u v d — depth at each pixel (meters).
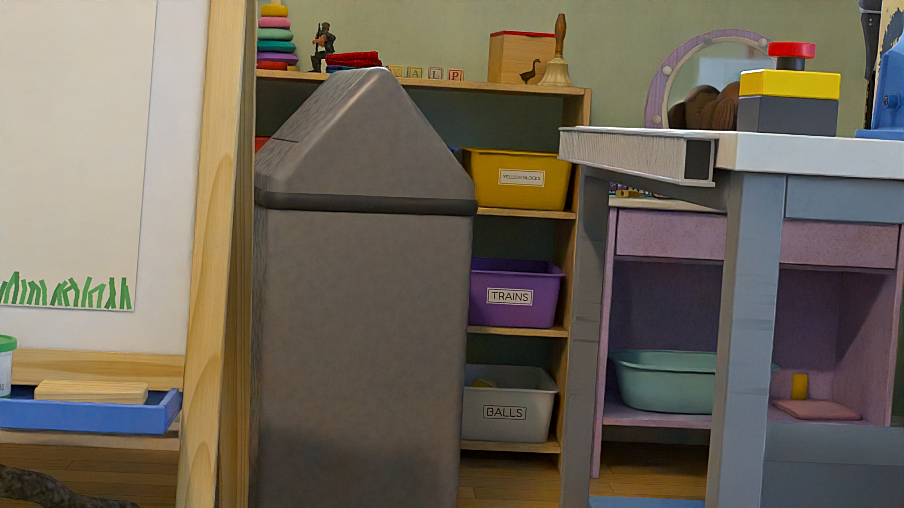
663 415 3.010
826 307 3.286
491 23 3.221
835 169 1.080
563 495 1.925
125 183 1.495
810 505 1.463
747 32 3.204
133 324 1.476
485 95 3.238
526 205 2.933
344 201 2.304
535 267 3.207
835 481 1.462
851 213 1.094
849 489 1.463
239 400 1.832
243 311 1.789
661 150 1.207
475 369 3.240
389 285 2.351
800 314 3.285
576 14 3.227
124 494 2.642
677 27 3.241
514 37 2.975
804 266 2.951
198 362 1.469
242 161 1.721
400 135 2.326
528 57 2.986
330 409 2.346
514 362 3.308
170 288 1.484
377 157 2.319
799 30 3.255
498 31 3.223
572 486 1.923
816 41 3.260
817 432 1.611
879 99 1.303
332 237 2.312
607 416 2.967
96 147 1.498
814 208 1.092
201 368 1.468
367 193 2.321
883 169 1.082
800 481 1.460
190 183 1.501
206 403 1.464
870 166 1.081
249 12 1.659
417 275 2.364
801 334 3.290
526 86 2.883
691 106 3.216
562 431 2.968
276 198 2.274
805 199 1.091
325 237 2.309
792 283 3.276
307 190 2.291
